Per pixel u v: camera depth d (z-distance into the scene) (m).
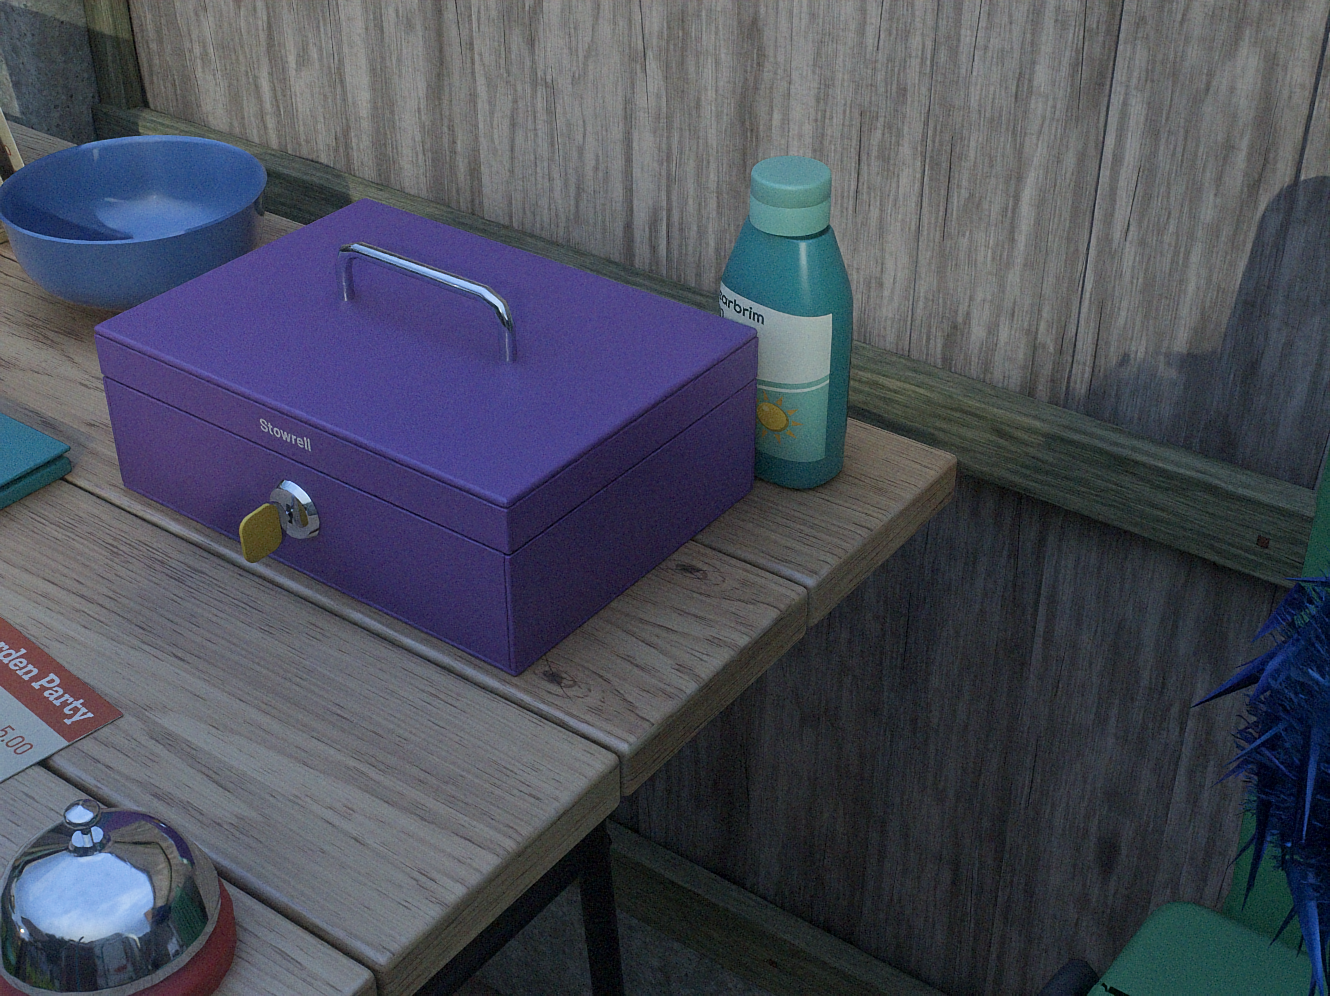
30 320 1.035
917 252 1.021
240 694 0.758
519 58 1.127
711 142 1.070
